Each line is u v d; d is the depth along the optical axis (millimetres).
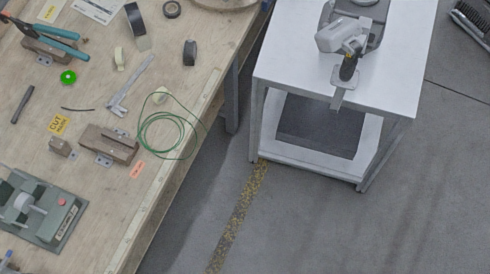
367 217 2593
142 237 2332
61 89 1795
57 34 1698
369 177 2444
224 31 1890
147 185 1685
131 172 1698
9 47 1847
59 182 1681
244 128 2742
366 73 1914
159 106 1782
